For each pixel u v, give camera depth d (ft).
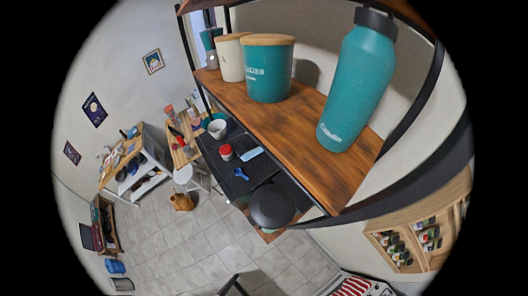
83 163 2.028
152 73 3.336
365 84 0.319
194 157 3.668
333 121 0.537
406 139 0.614
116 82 2.278
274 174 1.949
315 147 0.704
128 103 3.304
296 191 1.589
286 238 4.443
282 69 0.705
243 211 2.442
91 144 2.338
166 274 3.156
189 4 0.456
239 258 4.030
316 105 0.911
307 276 3.451
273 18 0.908
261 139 0.783
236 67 1.001
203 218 4.911
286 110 0.877
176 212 4.982
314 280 3.298
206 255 4.024
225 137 2.309
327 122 0.578
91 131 2.132
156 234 4.254
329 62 0.878
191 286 3.059
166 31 2.439
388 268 1.062
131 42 1.683
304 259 3.896
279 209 1.453
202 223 4.788
